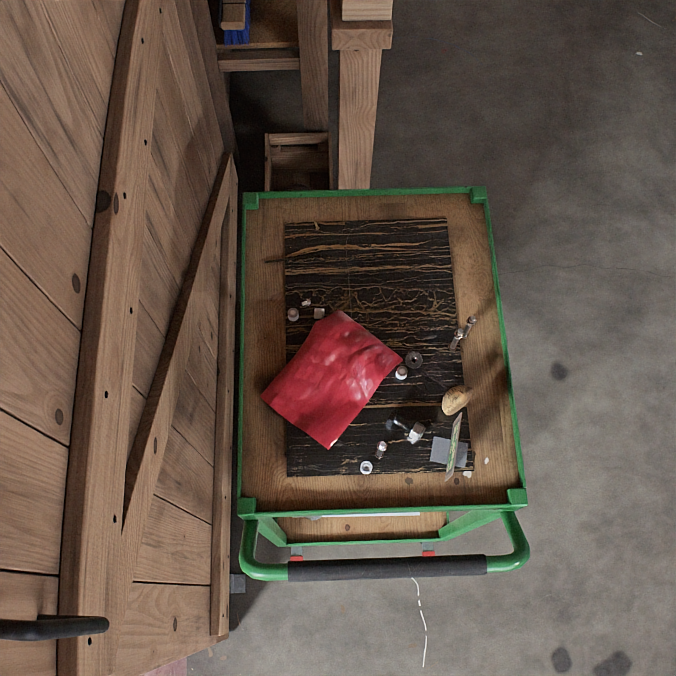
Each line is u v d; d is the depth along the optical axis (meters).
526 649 1.580
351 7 1.105
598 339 1.869
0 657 0.468
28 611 0.531
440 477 0.935
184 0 1.262
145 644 0.873
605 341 1.867
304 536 1.521
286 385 0.960
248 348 1.003
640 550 1.663
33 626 0.404
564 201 2.031
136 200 0.834
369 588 1.631
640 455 1.752
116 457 0.724
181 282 1.185
